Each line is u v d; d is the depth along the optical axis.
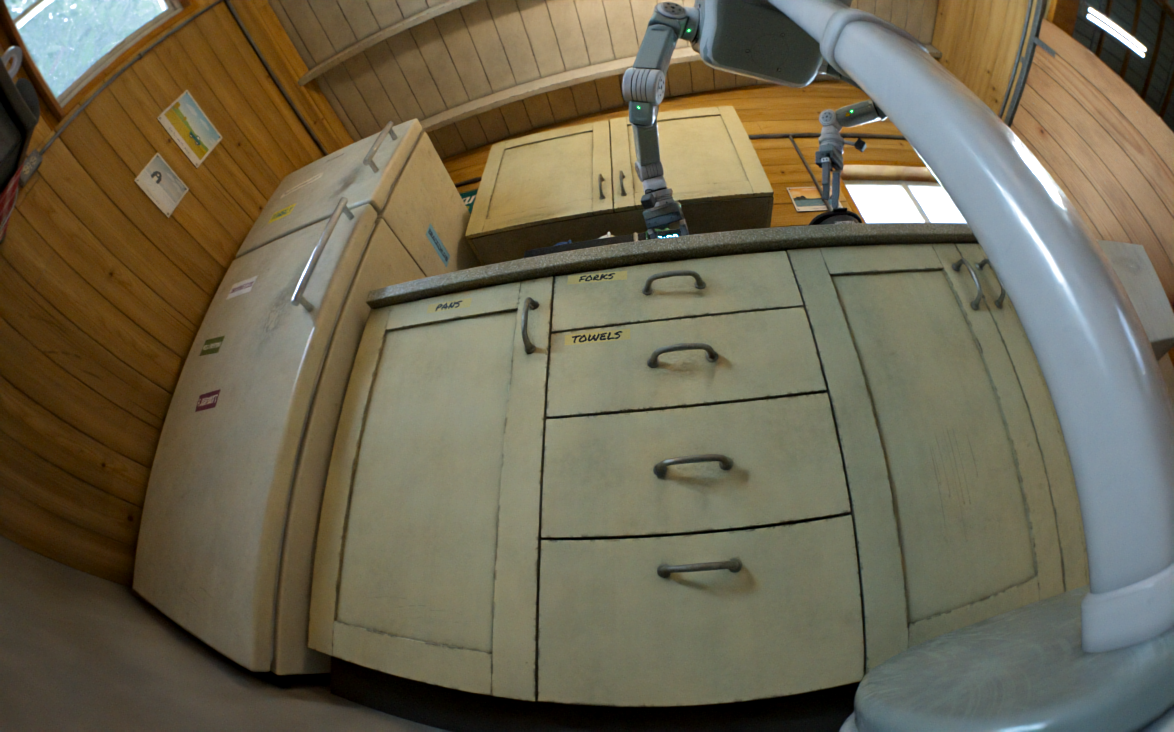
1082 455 0.135
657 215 0.903
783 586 0.520
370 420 0.810
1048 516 0.426
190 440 0.759
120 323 0.819
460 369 0.821
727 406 0.667
